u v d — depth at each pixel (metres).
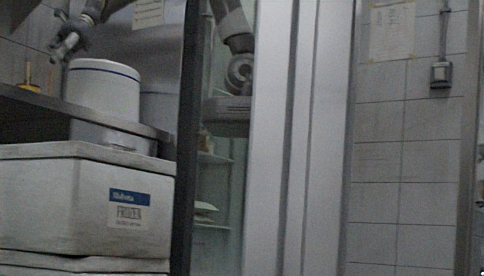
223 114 2.025
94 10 2.283
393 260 3.339
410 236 3.297
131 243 1.467
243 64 2.136
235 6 2.169
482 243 3.659
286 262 0.293
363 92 3.475
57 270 1.369
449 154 3.213
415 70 3.328
